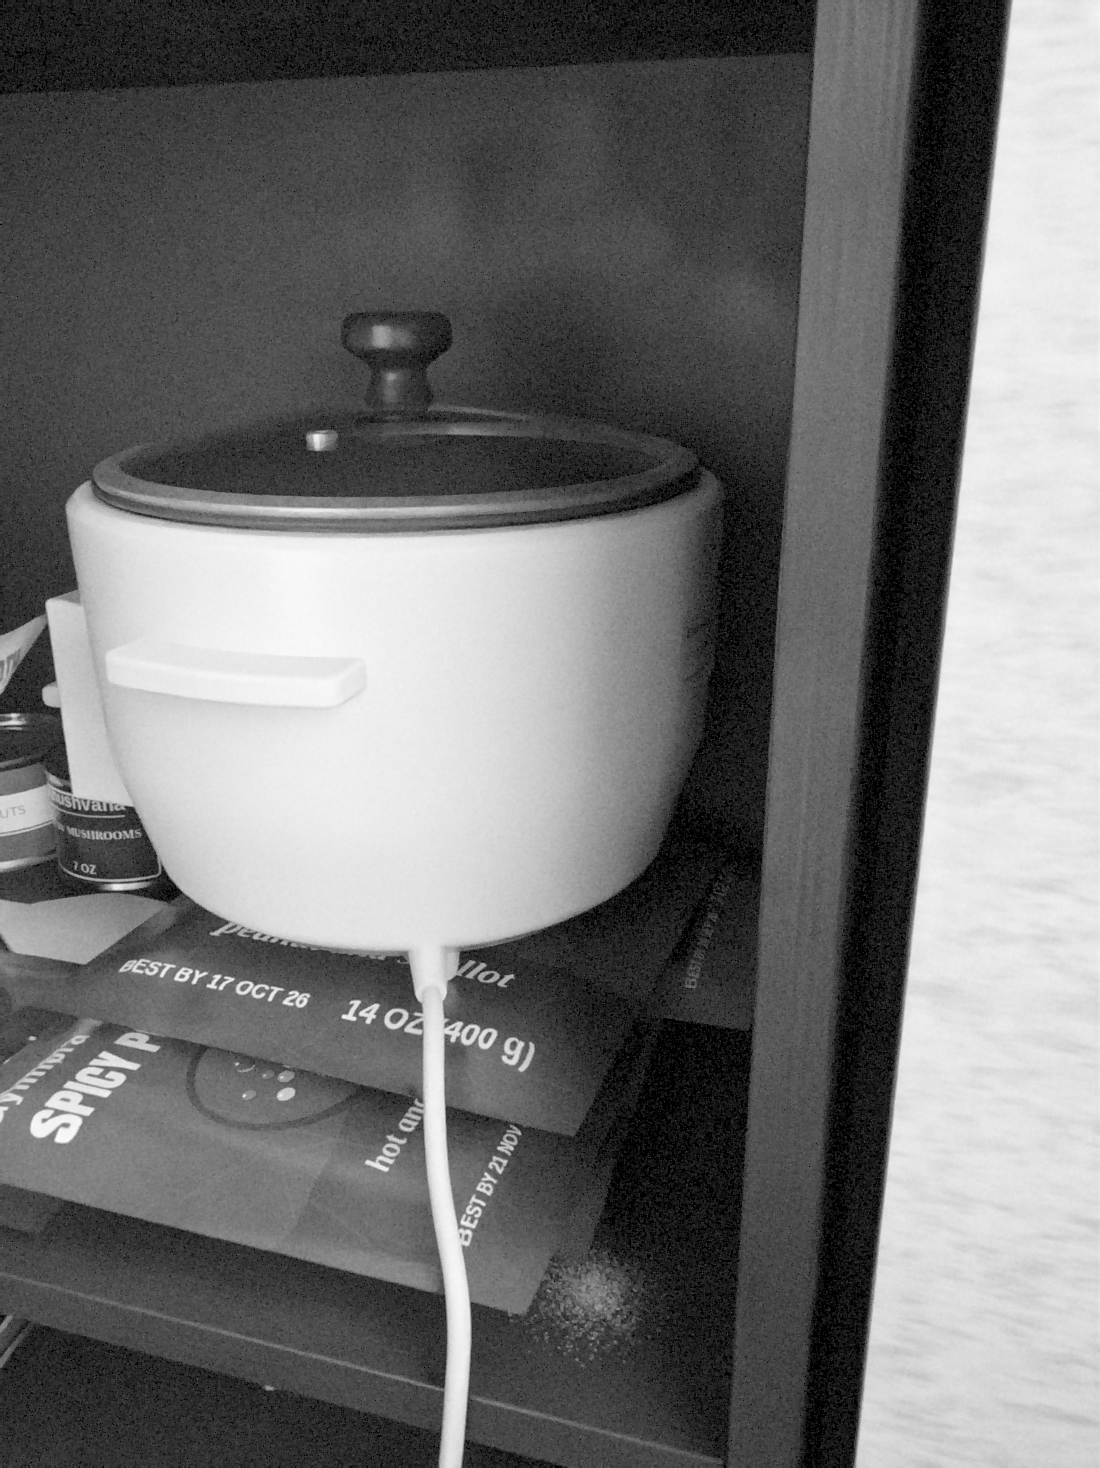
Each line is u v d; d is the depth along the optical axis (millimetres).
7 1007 465
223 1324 345
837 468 215
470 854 357
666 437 513
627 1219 383
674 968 456
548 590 334
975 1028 231
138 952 432
